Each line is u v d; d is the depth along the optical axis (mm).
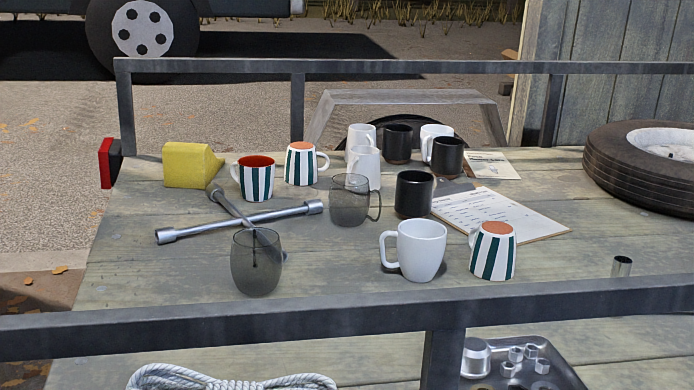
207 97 4527
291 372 936
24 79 4772
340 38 7127
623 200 1608
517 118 2310
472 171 1739
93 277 1155
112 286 1130
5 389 1596
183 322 596
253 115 4161
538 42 2166
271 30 7433
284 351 981
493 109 1979
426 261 1154
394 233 1173
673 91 2436
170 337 600
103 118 3954
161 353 964
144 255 1239
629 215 1522
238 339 614
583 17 2259
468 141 3852
